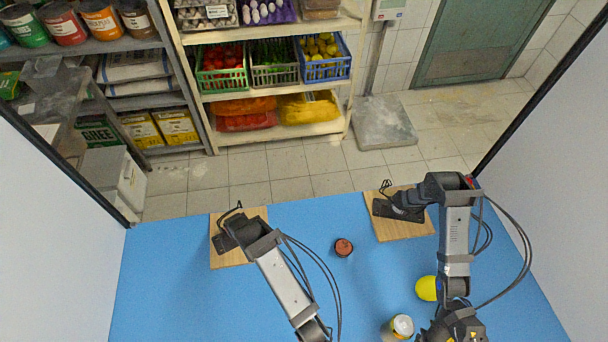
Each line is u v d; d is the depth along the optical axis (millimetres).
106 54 1860
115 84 1883
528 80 2894
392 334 828
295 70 1933
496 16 2365
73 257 833
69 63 1687
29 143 734
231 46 2104
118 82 1835
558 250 931
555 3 2350
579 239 861
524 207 1036
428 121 2616
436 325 766
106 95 1891
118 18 1612
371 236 1122
